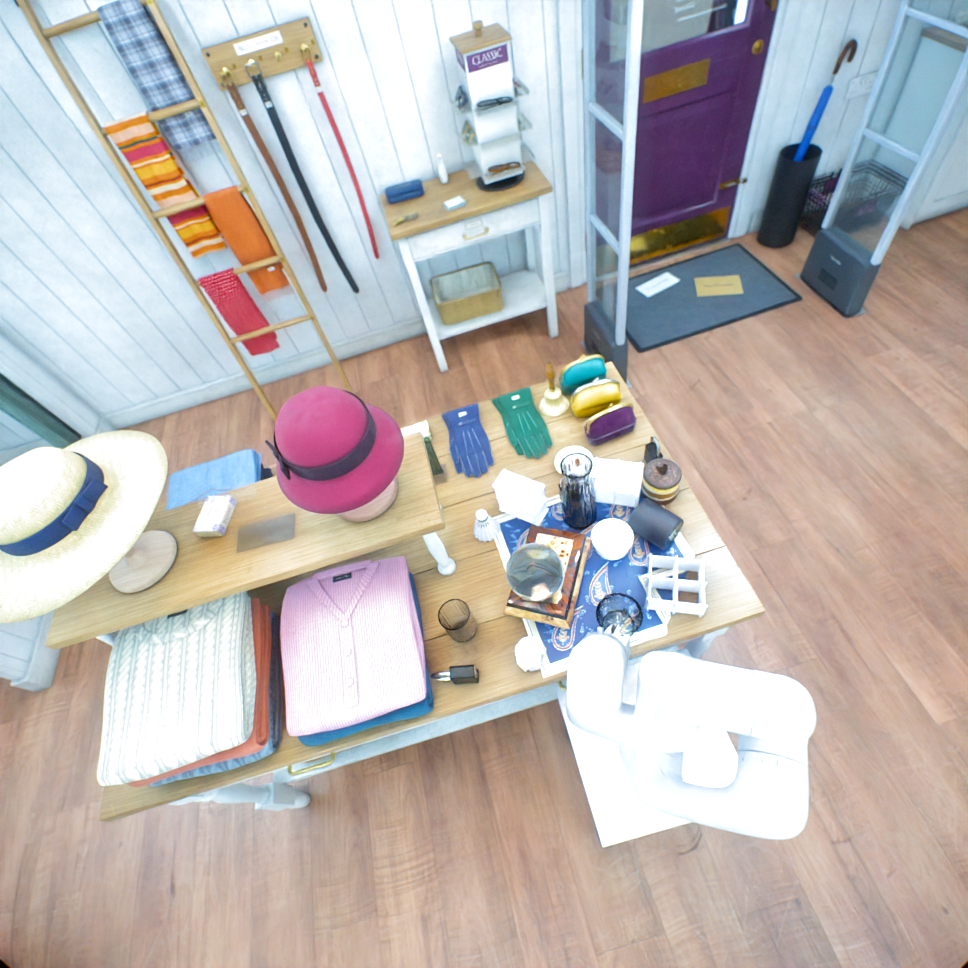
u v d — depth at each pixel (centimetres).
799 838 140.3
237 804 169.9
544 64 211.3
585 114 182.5
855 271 234.2
